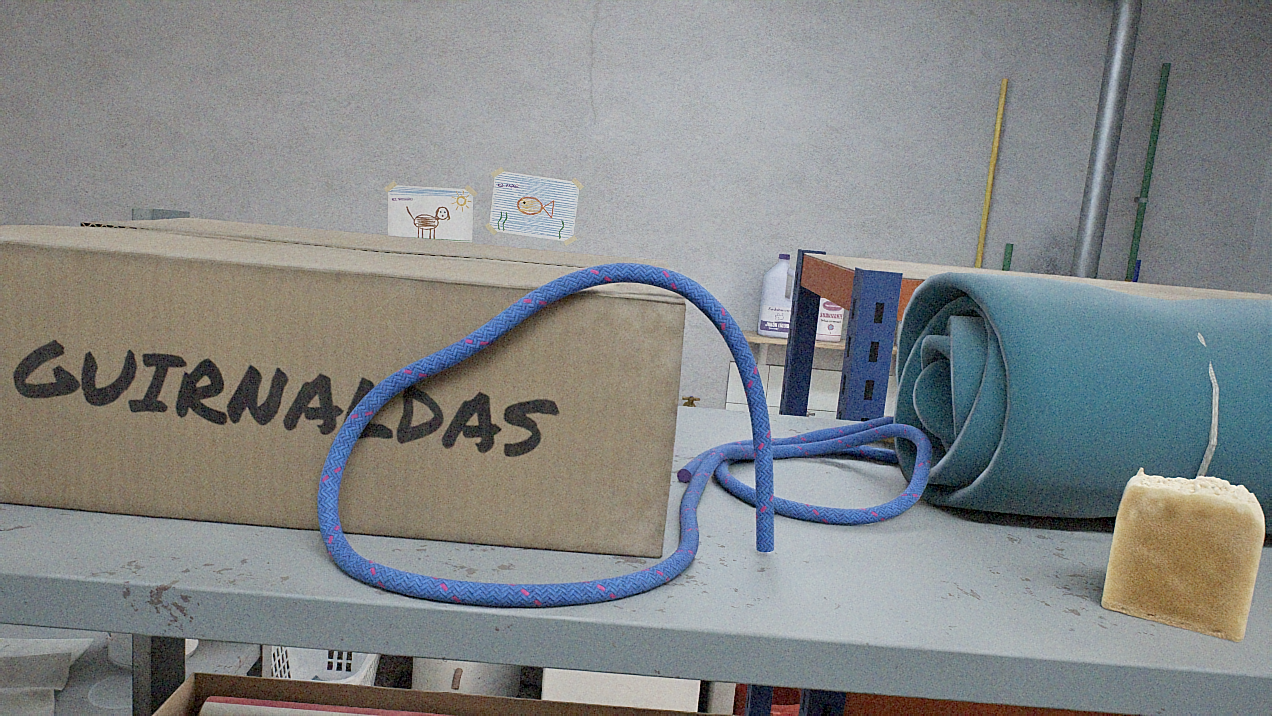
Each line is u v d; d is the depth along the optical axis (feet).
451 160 10.884
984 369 1.948
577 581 1.536
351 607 1.399
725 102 10.786
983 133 10.853
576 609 1.432
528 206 10.972
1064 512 2.016
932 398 2.217
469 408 1.610
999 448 1.898
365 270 1.585
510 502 1.636
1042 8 10.627
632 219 11.002
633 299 1.582
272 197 10.946
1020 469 1.900
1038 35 10.675
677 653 1.413
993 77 10.750
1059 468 1.893
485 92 10.759
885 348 3.030
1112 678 1.422
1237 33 10.679
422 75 10.726
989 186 10.825
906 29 10.660
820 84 10.757
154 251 1.593
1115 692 1.426
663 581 1.536
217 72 10.713
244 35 10.647
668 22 10.639
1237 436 1.887
